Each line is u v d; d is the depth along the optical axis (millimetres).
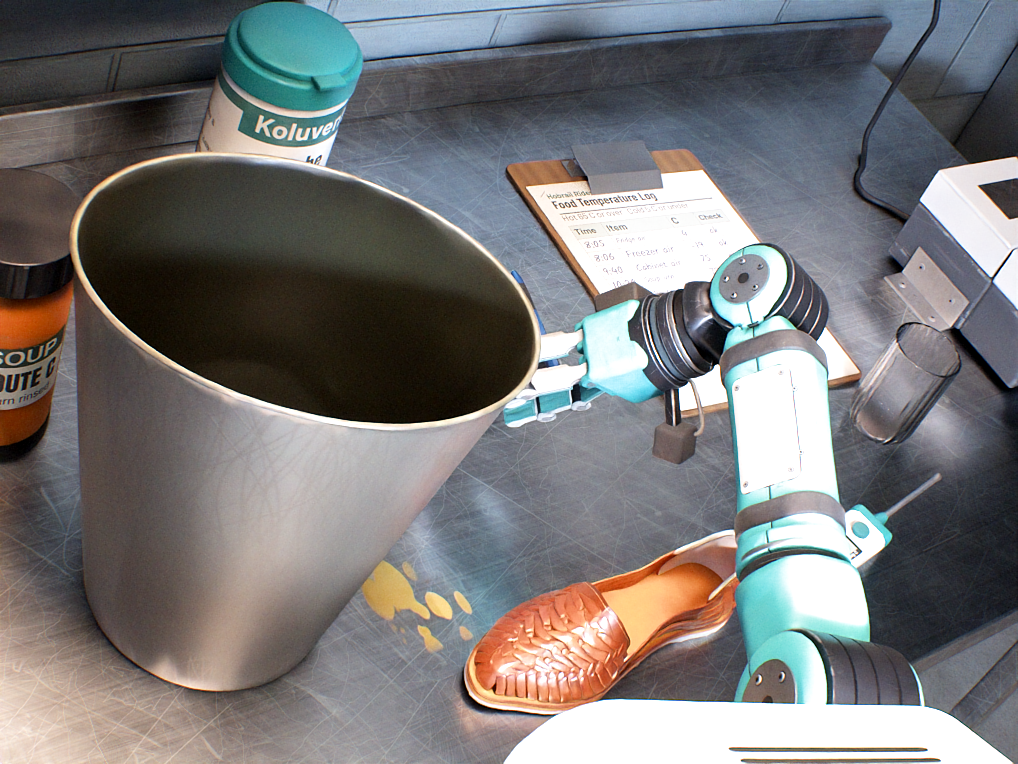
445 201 1476
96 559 998
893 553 1363
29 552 1068
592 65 1651
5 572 1050
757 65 1819
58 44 1260
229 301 1032
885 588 1331
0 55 1233
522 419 1247
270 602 968
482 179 1516
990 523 1434
